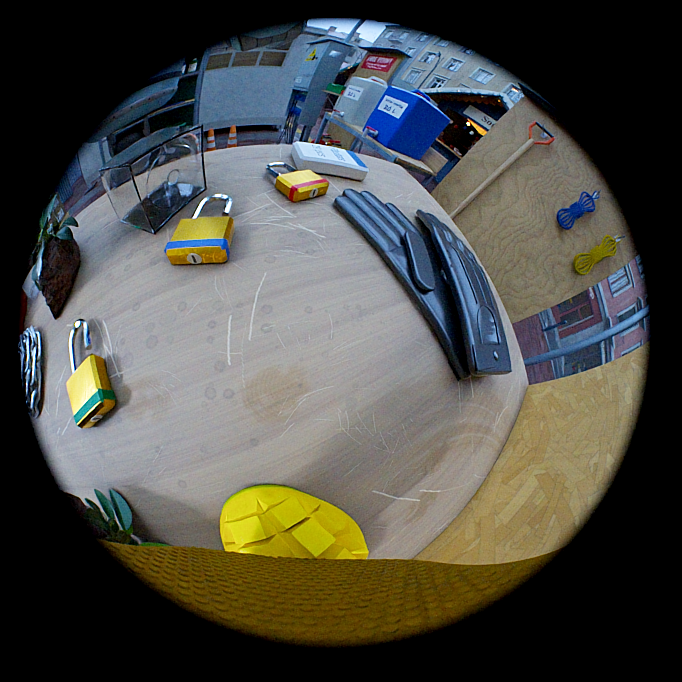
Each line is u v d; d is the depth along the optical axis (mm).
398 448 119
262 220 139
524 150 238
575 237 259
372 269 161
